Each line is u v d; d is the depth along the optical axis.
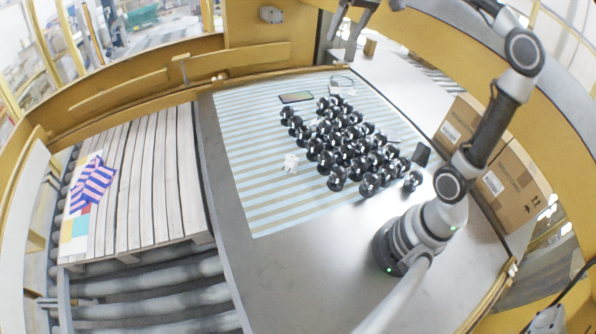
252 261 0.498
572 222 0.119
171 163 0.845
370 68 1.249
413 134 0.842
